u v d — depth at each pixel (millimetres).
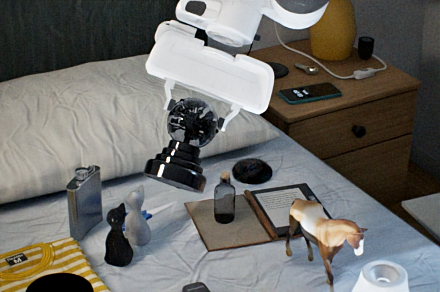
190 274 1622
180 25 1464
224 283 1601
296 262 1660
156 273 1621
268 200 1818
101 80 1992
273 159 1985
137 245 1689
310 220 1570
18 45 2134
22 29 2122
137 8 2259
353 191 1877
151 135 1869
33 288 1294
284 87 2377
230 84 1449
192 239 1717
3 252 1661
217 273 1626
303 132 2281
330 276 1545
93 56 2251
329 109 2289
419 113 3050
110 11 2223
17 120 1862
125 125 1864
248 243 1701
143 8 2268
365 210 1815
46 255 1584
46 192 1787
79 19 2187
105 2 2205
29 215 1771
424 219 1921
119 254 1619
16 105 1907
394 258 1675
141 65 2112
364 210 1815
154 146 1865
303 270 1639
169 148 1411
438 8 2850
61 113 1877
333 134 2340
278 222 1750
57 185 1791
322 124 2304
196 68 1446
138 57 2170
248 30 1446
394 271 1370
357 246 1500
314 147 2324
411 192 2951
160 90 1977
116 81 1990
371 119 2390
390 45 2888
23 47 2143
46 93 1943
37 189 1771
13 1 2080
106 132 1846
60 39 2184
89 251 1673
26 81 2017
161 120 1891
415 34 2926
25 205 1801
